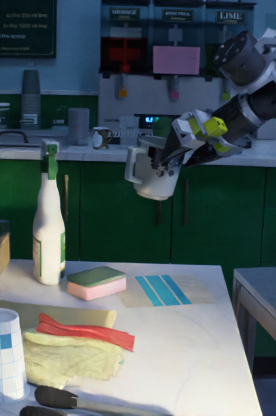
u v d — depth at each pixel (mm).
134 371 1080
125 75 2958
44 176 1425
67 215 2801
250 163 2727
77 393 1007
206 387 1034
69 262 1581
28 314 1259
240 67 1069
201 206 2785
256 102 1114
